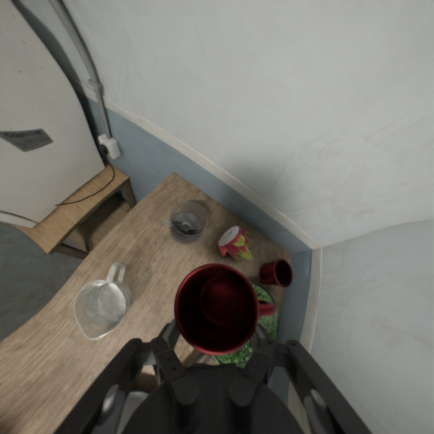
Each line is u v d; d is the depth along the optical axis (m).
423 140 0.136
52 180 0.392
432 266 0.164
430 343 0.143
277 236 0.485
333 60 0.123
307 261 0.430
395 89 0.121
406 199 0.182
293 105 0.188
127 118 0.366
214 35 0.151
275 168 0.297
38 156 0.311
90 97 0.347
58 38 0.255
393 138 0.143
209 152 0.349
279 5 0.116
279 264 0.420
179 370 0.056
